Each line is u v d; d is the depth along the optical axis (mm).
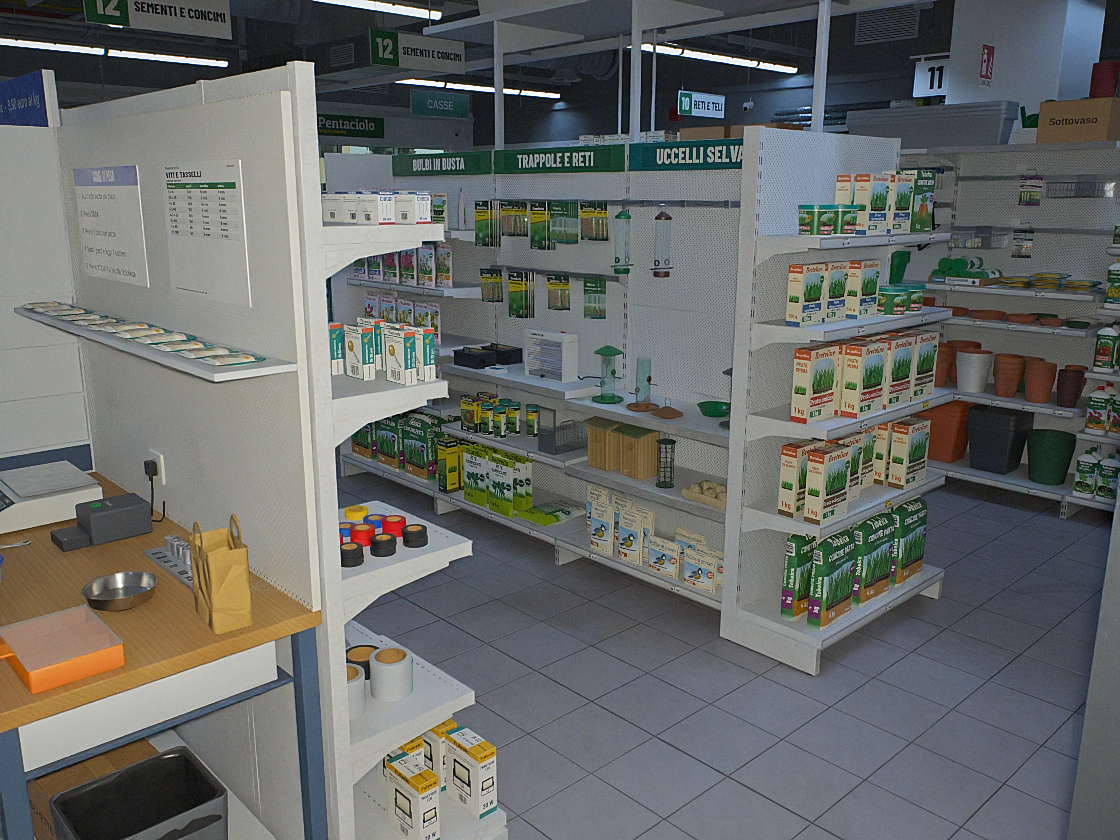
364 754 2141
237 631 1887
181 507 2455
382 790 2590
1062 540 4904
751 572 3771
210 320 2131
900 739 3106
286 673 2042
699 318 4239
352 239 1891
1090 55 7686
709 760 2987
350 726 2181
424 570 2169
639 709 3280
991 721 3214
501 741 3086
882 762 2980
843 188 3495
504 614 4018
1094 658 1113
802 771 2931
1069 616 4019
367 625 3913
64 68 12343
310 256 1816
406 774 2348
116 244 2498
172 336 2070
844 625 3592
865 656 3663
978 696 3375
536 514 4679
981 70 7555
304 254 1815
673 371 4401
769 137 3358
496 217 4985
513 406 4893
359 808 2514
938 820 2705
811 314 3400
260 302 1931
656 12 4360
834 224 3377
